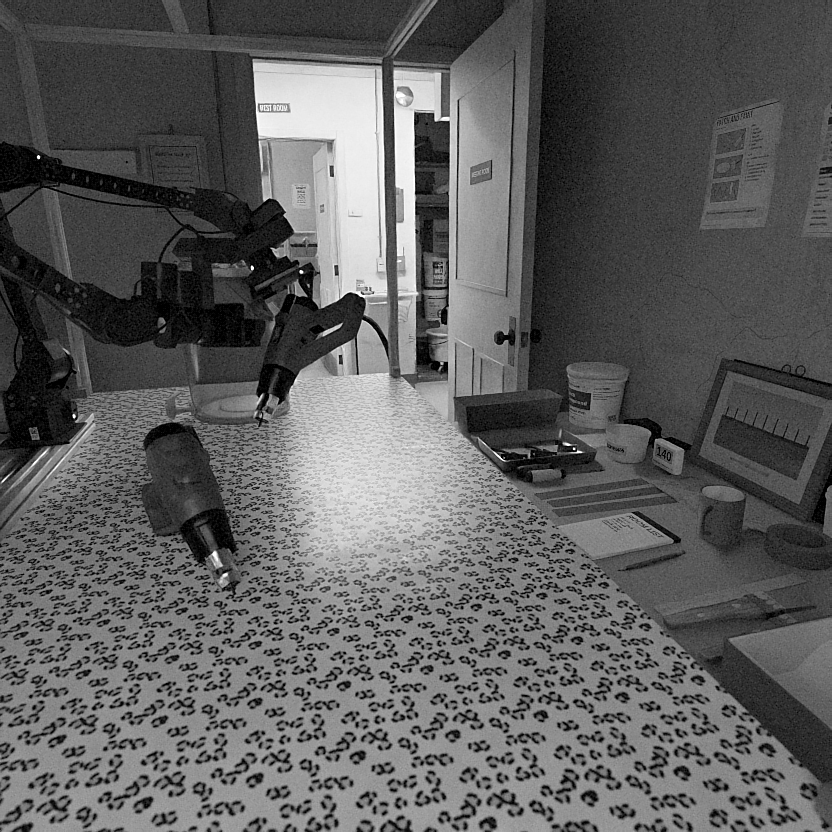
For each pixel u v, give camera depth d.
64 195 2.383
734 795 0.489
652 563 1.074
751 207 1.393
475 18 2.585
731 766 0.516
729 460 1.423
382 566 0.835
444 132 6.548
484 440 1.658
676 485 1.396
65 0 2.204
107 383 2.629
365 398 1.692
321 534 0.926
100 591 0.782
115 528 0.951
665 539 1.141
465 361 2.712
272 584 0.794
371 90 4.595
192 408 1.494
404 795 0.493
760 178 1.363
